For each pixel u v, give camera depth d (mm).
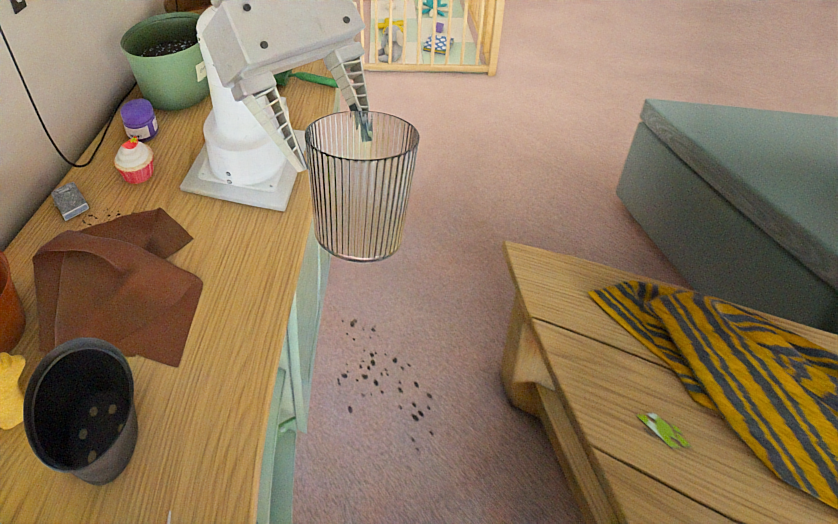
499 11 1660
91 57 913
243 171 638
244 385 403
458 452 836
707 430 561
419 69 1952
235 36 320
